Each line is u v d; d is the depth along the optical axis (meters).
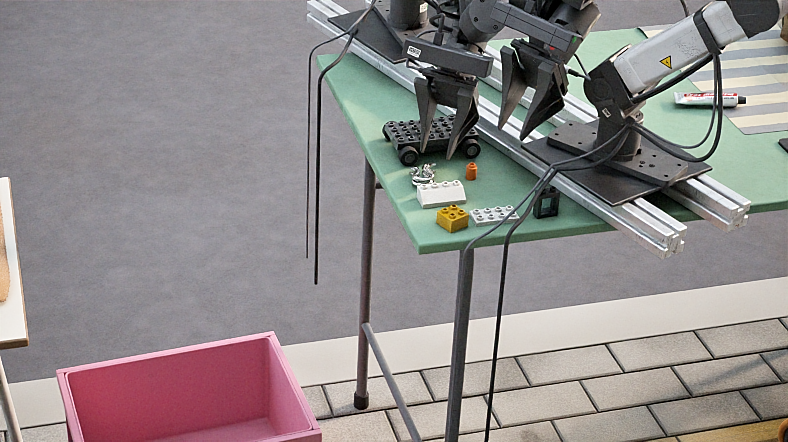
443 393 2.815
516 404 2.797
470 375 2.867
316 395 2.793
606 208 1.984
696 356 2.953
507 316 3.043
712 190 1.991
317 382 2.826
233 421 2.696
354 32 2.342
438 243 1.923
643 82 1.941
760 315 3.086
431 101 2.050
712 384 2.876
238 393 2.664
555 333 2.999
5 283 2.084
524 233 1.955
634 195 1.959
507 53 1.935
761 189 2.080
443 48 1.956
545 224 1.973
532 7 1.900
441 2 2.033
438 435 2.709
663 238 1.893
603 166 2.024
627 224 1.951
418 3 2.348
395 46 2.332
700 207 2.000
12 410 2.510
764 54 2.473
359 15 2.431
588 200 2.002
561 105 1.990
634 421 2.768
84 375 2.520
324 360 2.887
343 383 2.830
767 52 2.480
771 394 2.858
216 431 2.684
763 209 2.054
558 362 2.917
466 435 2.712
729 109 2.291
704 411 2.803
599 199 1.957
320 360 2.886
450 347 2.942
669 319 3.059
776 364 2.944
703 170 2.027
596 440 2.716
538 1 1.945
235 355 2.615
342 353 2.909
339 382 2.834
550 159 2.034
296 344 2.928
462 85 1.991
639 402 2.818
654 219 1.919
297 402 2.473
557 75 1.924
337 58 2.302
